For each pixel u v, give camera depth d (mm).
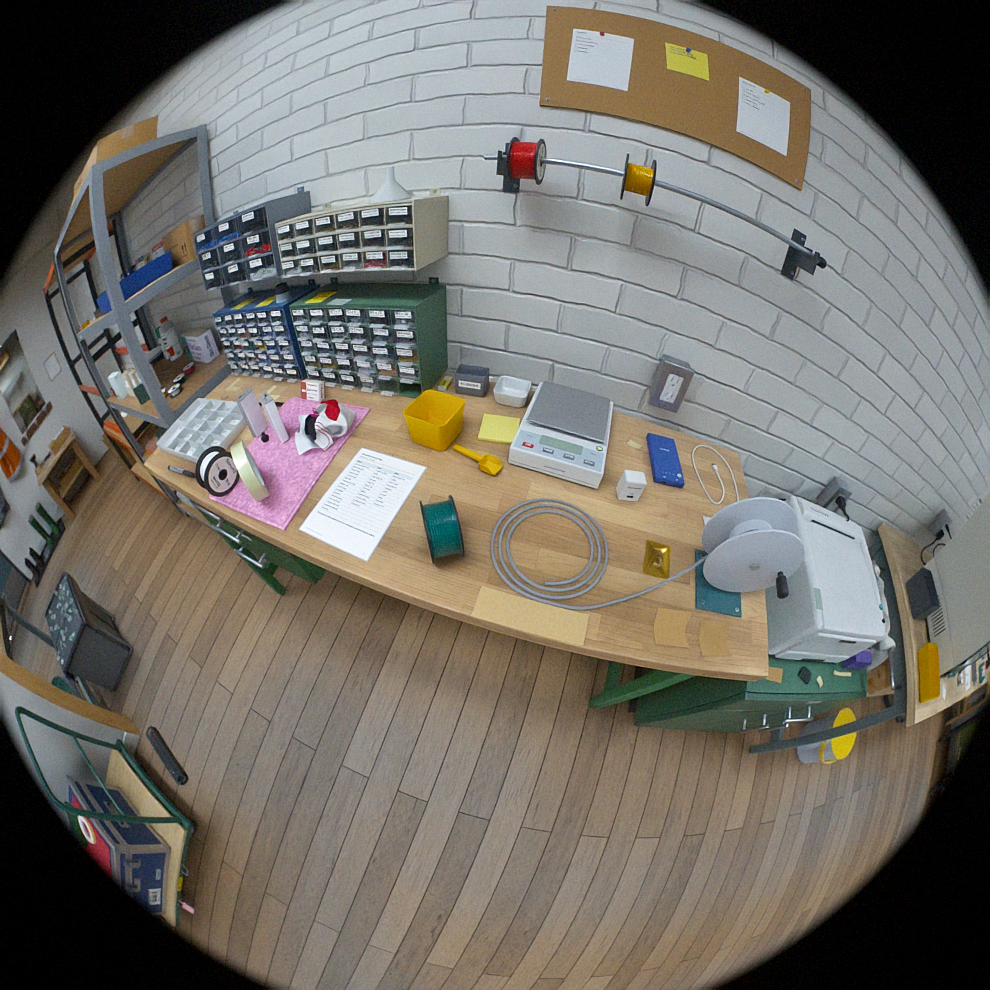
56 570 1040
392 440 671
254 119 299
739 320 511
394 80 276
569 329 674
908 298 211
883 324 307
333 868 628
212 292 782
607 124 311
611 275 553
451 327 751
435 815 850
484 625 478
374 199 435
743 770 875
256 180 466
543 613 470
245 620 1237
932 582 363
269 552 813
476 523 560
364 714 1075
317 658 1189
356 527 541
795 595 528
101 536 1339
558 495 604
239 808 695
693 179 340
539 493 605
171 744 766
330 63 205
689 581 505
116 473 1712
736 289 468
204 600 1255
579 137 349
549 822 843
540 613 470
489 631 1325
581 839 788
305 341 702
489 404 755
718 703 610
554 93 278
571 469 597
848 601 451
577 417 652
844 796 547
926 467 411
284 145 391
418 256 508
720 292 488
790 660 556
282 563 844
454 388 789
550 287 614
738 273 441
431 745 1027
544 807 884
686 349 611
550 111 316
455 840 788
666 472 633
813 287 371
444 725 1080
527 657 1263
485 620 462
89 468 1502
